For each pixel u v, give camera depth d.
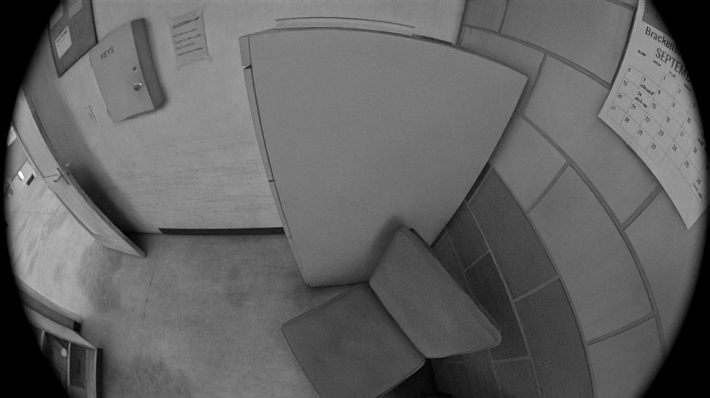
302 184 0.551
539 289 0.378
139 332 0.699
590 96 0.215
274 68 0.317
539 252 0.398
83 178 0.645
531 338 0.357
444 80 0.376
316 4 0.503
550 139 0.356
